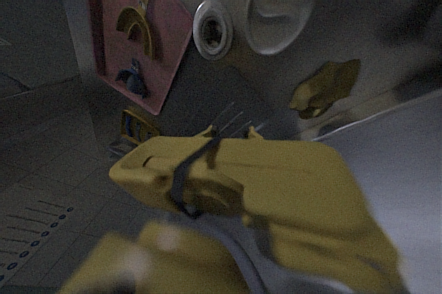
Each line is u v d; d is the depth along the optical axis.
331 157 0.082
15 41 0.599
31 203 0.575
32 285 0.498
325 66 0.210
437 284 0.113
